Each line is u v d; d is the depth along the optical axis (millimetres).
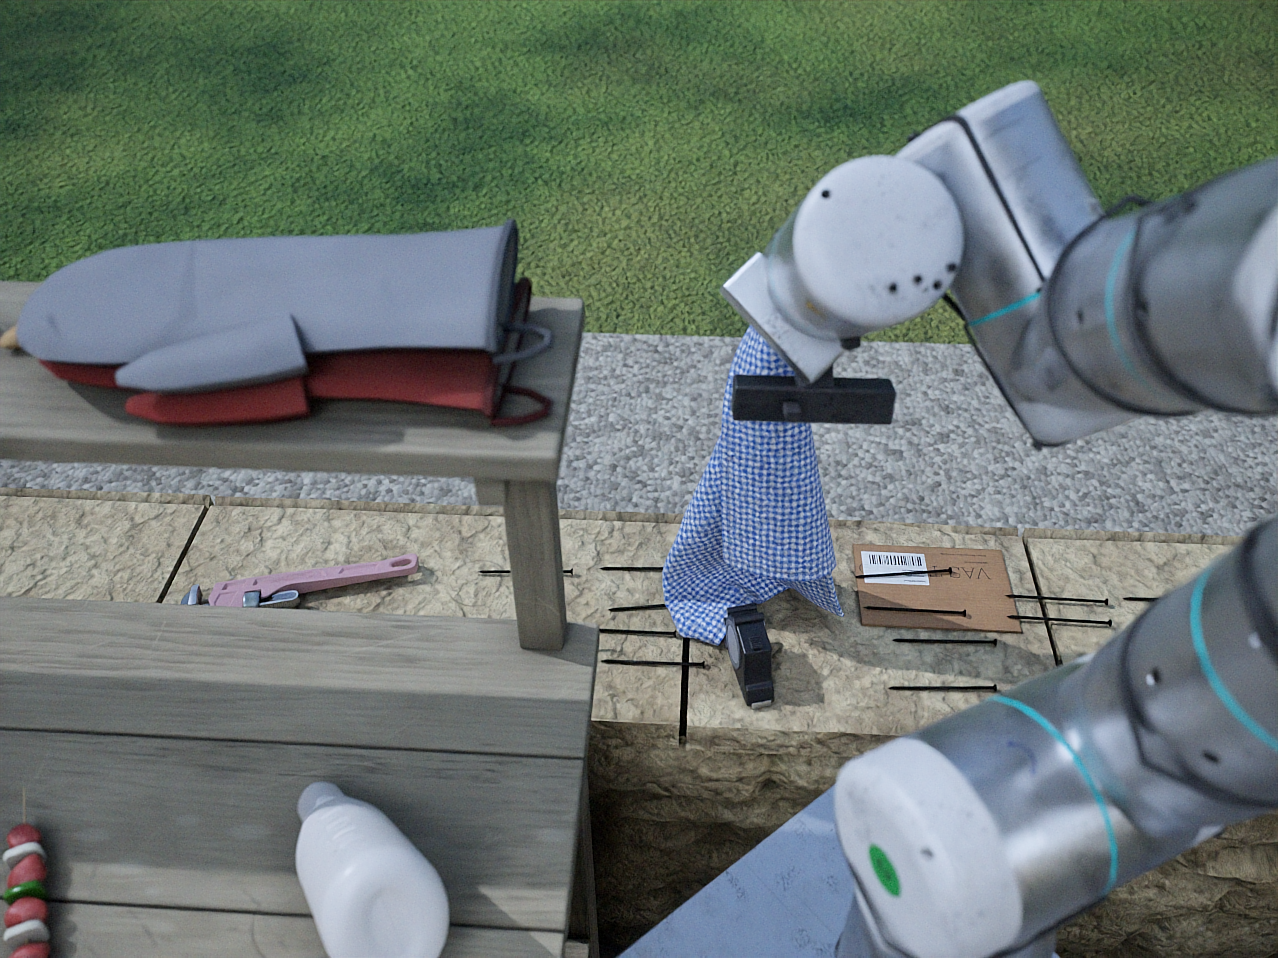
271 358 637
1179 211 466
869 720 1156
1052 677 642
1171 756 494
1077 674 608
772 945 938
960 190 654
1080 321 544
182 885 838
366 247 712
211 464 678
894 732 1151
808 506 1117
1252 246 378
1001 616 1252
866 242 629
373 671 984
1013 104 643
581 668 984
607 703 1175
